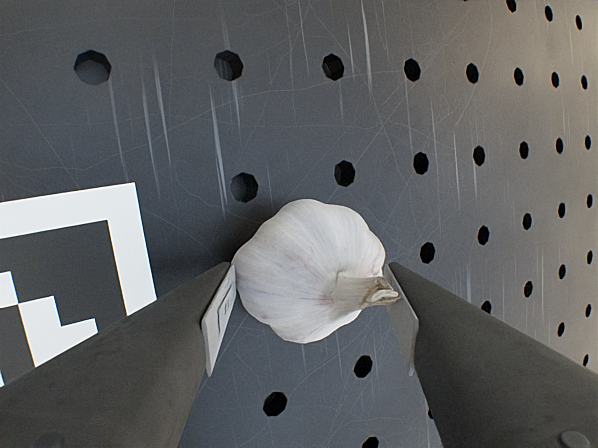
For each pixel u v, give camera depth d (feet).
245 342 0.567
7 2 0.395
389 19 0.659
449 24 0.732
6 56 0.401
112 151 0.465
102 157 0.460
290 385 0.609
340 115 0.621
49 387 0.230
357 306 0.375
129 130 0.472
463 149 0.770
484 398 0.229
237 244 0.551
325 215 0.474
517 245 0.886
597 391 0.220
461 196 0.775
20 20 0.404
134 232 0.483
